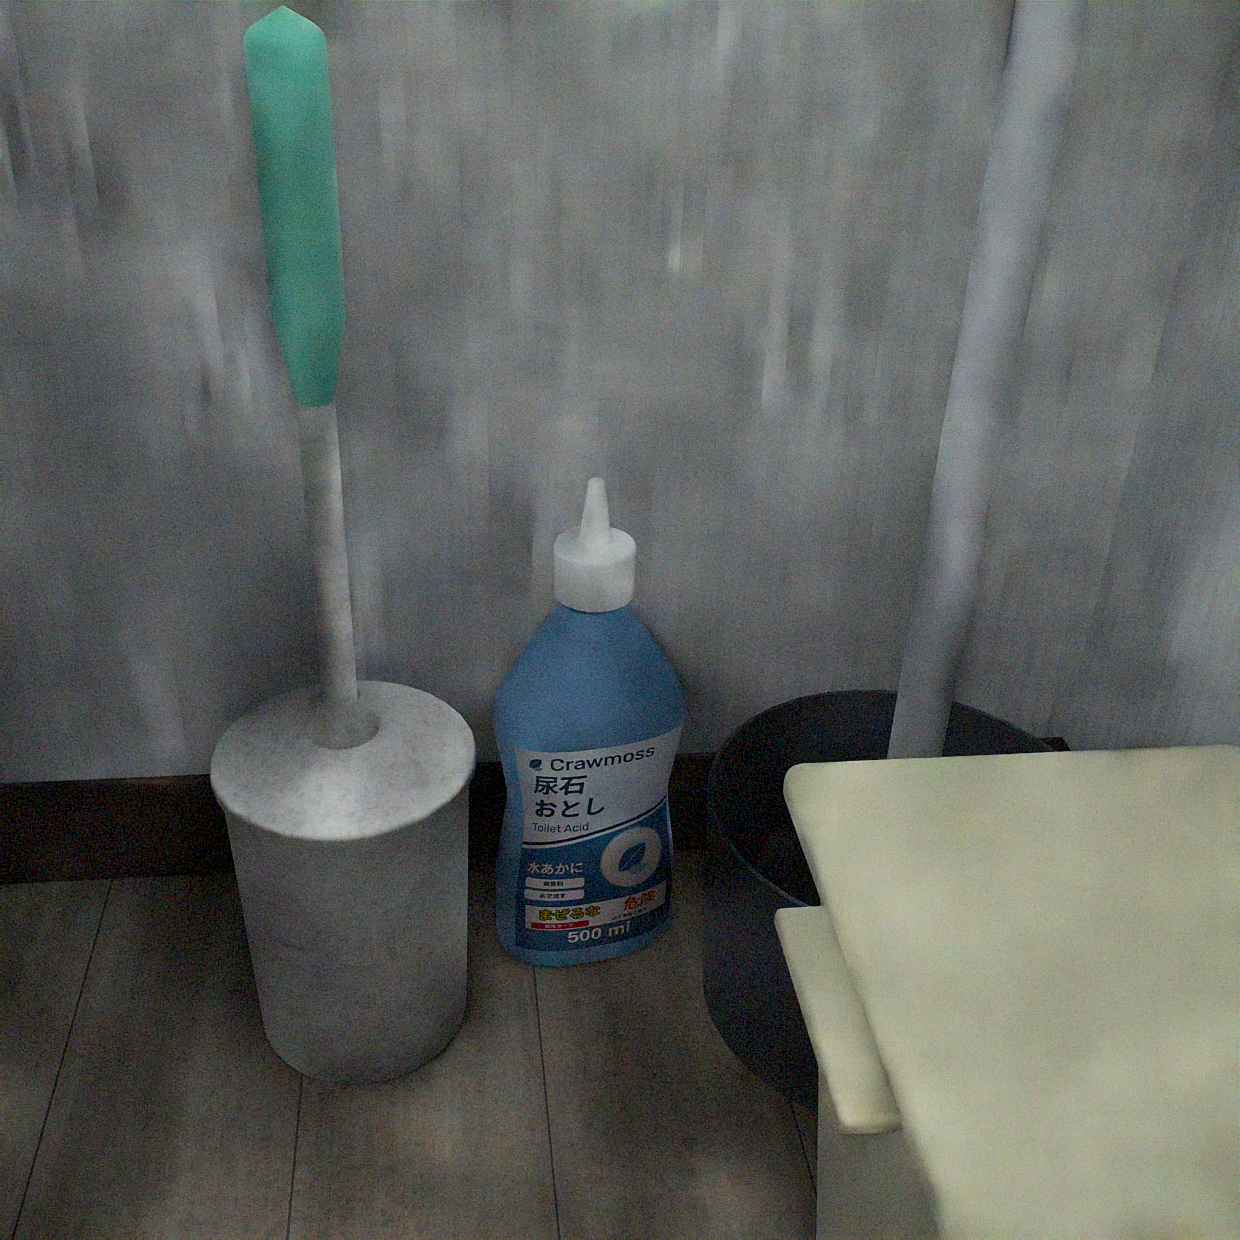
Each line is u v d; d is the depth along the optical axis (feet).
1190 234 1.844
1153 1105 1.015
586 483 1.953
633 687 1.852
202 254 1.733
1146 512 1.984
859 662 2.162
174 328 1.778
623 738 1.870
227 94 1.640
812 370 1.899
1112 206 1.823
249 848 1.697
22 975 2.039
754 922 1.770
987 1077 1.033
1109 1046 1.061
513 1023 1.983
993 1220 0.930
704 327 1.851
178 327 1.778
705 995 2.012
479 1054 1.934
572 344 1.844
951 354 1.908
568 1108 1.859
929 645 1.699
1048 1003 1.098
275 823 1.641
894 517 2.033
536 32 1.639
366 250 1.752
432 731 1.781
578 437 1.915
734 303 1.838
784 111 1.716
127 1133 1.809
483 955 2.095
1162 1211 0.939
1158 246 1.858
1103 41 1.712
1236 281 1.742
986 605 2.131
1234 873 1.235
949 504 1.604
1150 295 1.893
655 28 1.651
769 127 1.724
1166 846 1.265
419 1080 1.893
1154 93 1.752
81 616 1.980
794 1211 1.734
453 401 1.869
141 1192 1.735
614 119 1.700
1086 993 1.108
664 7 1.640
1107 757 1.379
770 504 2.001
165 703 2.070
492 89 1.667
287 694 1.868
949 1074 1.035
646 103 1.694
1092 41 1.711
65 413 1.822
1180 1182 0.959
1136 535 2.015
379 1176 1.763
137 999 2.005
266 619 2.013
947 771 1.353
